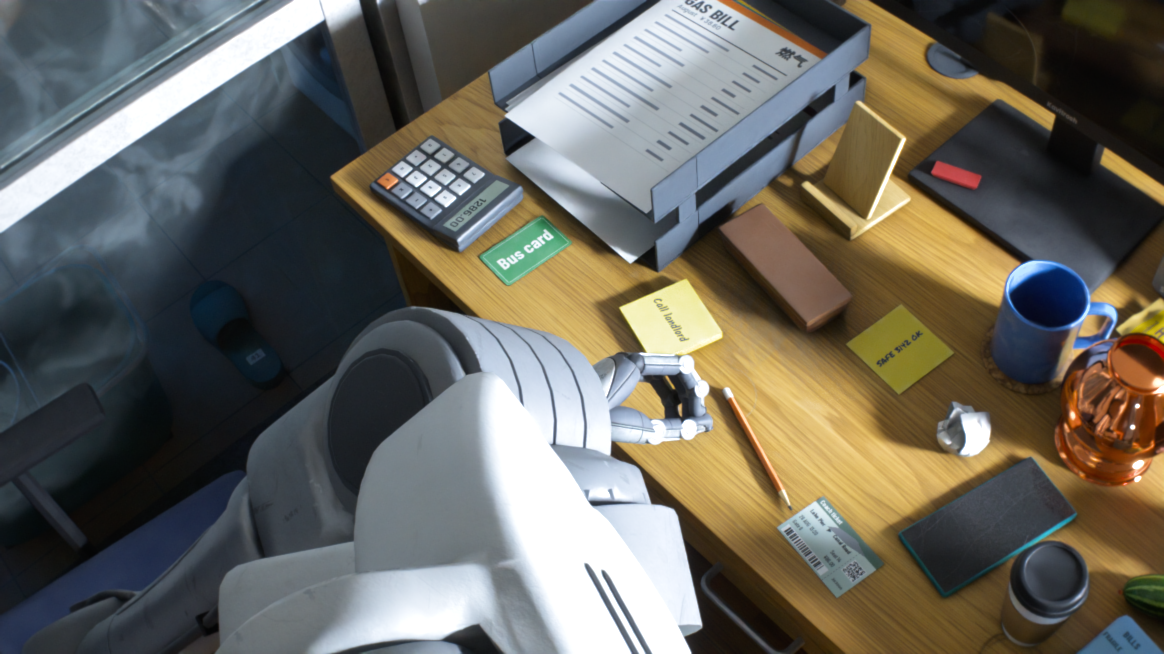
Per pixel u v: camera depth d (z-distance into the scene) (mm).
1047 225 1269
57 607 1427
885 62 1451
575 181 1369
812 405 1189
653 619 292
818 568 1090
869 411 1178
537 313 1285
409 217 1374
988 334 1210
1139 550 1062
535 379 541
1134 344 1038
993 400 1170
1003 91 1407
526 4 1617
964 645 1033
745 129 1251
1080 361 1070
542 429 535
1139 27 1073
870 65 1450
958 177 1308
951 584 1057
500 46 1632
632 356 1095
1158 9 1045
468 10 1552
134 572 1447
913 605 1060
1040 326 1095
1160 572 1047
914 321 1230
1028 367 1147
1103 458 1059
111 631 711
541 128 1320
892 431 1163
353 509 542
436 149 1418
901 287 1258
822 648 1135
